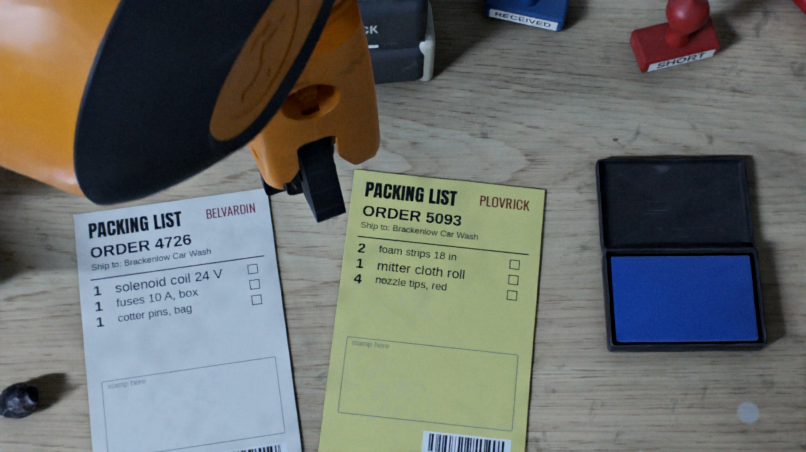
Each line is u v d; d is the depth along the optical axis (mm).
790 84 1114
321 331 1037
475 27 1125
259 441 1005
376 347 1031
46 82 314
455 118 1098
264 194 1070
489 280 1051
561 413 1020
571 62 1117
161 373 1021
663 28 1106
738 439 1016
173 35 314
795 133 1100
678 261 1047
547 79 1111
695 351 1035
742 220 1071
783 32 1130
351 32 489
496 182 1080
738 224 1070
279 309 1039
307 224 1065
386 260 1054
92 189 337
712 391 1028
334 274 1052
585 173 1084
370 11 1007
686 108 1105
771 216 1076
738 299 1038
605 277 1040
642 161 1081
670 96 1108
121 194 344
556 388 1026
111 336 1029
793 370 1034
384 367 1026
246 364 1024
